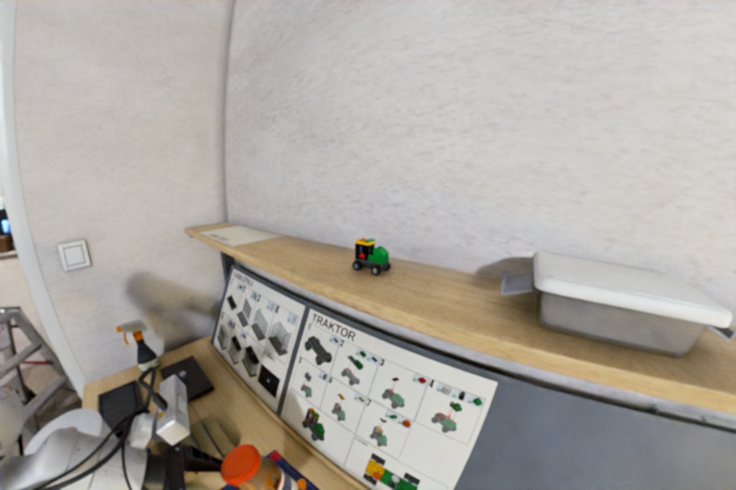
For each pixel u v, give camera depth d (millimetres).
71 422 189
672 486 133
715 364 94
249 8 600
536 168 286
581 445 222
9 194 296
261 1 556
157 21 486
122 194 564
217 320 781
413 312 231
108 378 499
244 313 694
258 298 673
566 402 255
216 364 680
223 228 691
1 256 811
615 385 123
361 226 491
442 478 303
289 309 591
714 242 153
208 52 667
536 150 281
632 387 115
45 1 232
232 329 710
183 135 692
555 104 249
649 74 164
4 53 208
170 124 643
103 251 537
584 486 196
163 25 507
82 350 482
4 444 73
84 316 492
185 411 196
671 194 182
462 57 304
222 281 925
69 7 281
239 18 646
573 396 253
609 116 211
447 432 328
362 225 489
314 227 576
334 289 285
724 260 147
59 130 370
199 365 642
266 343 604
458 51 304
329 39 439
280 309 609
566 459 225
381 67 387
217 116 777
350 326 485
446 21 299
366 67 405
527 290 204
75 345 464
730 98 112
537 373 330
